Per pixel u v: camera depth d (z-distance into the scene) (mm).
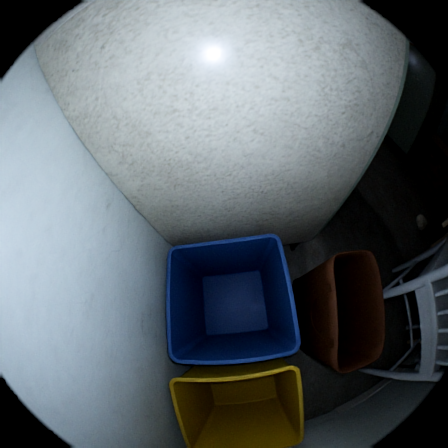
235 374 277
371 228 692
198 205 354
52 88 67
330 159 249
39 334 64
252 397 401
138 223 347
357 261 371
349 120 169
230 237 516
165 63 108
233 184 305
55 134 111
